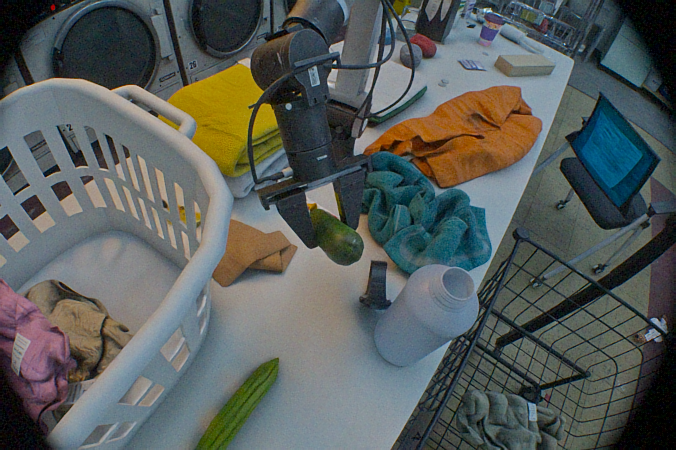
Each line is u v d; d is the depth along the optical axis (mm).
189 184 341
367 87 833
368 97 508
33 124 389
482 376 1287
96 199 593
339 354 476
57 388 314
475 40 1248
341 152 656
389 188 602
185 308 227
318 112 338
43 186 442
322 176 365
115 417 258
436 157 724
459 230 547
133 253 531
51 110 390
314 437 407
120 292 488
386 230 591
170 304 221
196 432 393
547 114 964
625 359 1367
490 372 1299
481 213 654
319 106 338
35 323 335
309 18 312
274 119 593
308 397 436
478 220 651
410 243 562
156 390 413
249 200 631
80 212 504
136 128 351
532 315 1476
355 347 485
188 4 1750
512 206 699
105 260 517
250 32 2229
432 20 1114
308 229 401
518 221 1827
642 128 2805
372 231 595
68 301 423
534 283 1550
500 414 767
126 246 537
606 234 1851
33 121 387
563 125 2545
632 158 1045
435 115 819
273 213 618
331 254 365
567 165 1455
